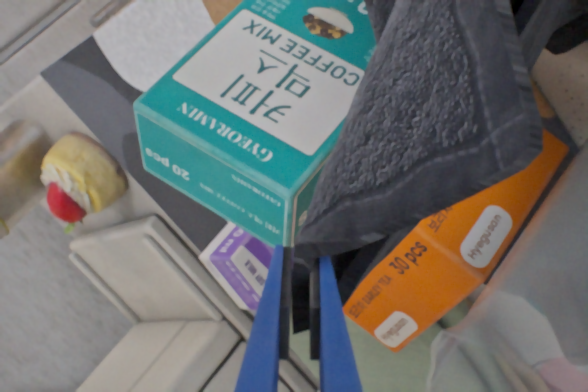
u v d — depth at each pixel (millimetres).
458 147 166
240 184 373
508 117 157
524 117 154
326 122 378
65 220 814
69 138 817
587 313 550
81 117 788
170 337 926
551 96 448
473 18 167
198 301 862
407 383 684
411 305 464
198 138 370
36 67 1083
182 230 832
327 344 154
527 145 153
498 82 160
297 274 192
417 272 437
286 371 899
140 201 852
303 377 911
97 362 1075
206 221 786
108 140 788
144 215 870
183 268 851
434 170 169
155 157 403
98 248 951
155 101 380
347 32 410
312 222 193
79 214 811
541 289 531
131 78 682
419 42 181
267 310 168
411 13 187
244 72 393
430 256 420
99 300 1088
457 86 169
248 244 555
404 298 463
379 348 672
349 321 673
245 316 881
